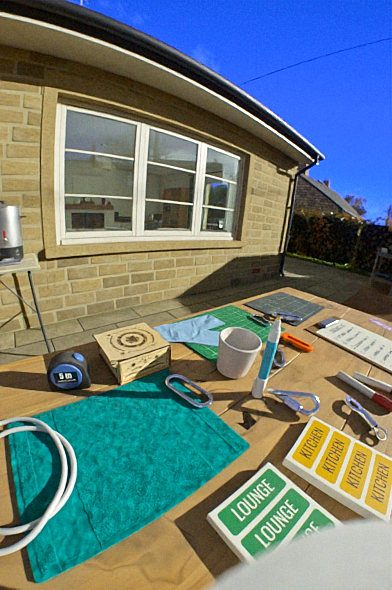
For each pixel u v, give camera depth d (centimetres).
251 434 30.7
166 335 55.8
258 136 289.5
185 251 280.4
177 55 140.1
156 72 154.6
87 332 193.4
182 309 260.8
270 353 34.5
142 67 146.9
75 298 208.8
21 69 111.8
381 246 581.1
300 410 34.0
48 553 13.5
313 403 36.8
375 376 44.0
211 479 23.8
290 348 55.0
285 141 290.9
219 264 330.0
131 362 38.7
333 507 19.6
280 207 390.0
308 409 35.4
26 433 25.6
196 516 19.5
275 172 348.3
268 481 22.3
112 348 40.2
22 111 126.1
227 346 39.7
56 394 34.1
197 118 223.4
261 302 84.9
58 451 24.3
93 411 31.7
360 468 22.7
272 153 327.8
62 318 205.8
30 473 20.6
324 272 573.3
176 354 49.5
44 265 180.2
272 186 354.4
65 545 14.6
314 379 43.4
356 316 79.3
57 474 21.4
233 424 32.4
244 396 38.5
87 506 18.7
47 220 169.2
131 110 179.3
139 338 44.5
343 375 42.5
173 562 15.0
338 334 62.5
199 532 17.9
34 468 21.4
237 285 373.1
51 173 157.9
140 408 33.6
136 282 249.2
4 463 21.1
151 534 17.3
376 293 418.8
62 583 11.7
